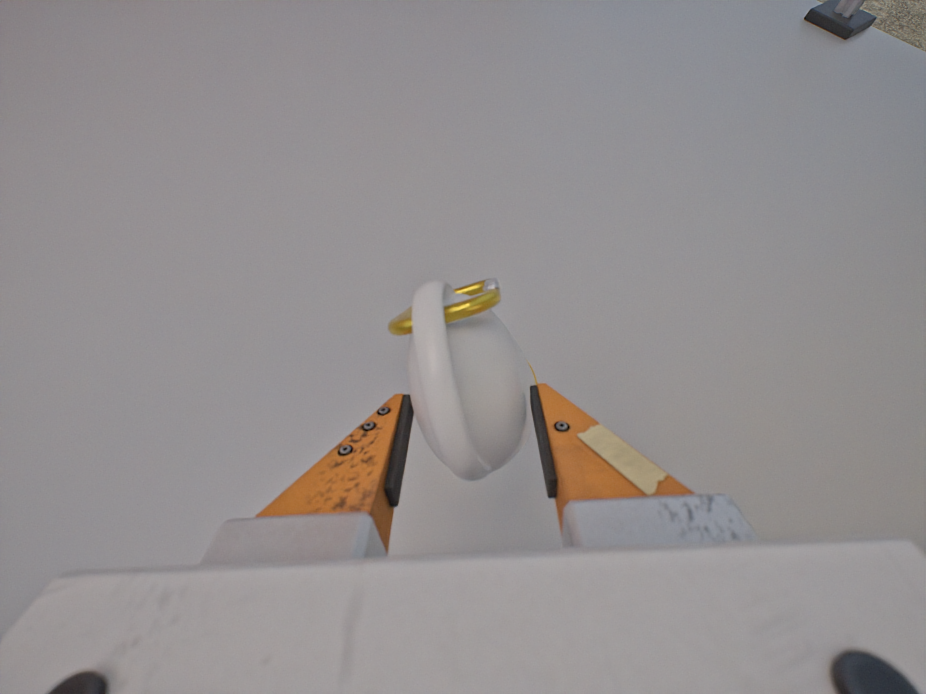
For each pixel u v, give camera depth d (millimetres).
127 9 435
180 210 306
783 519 223
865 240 327
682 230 322
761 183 354
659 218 327
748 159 368
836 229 332
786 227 330
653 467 78
